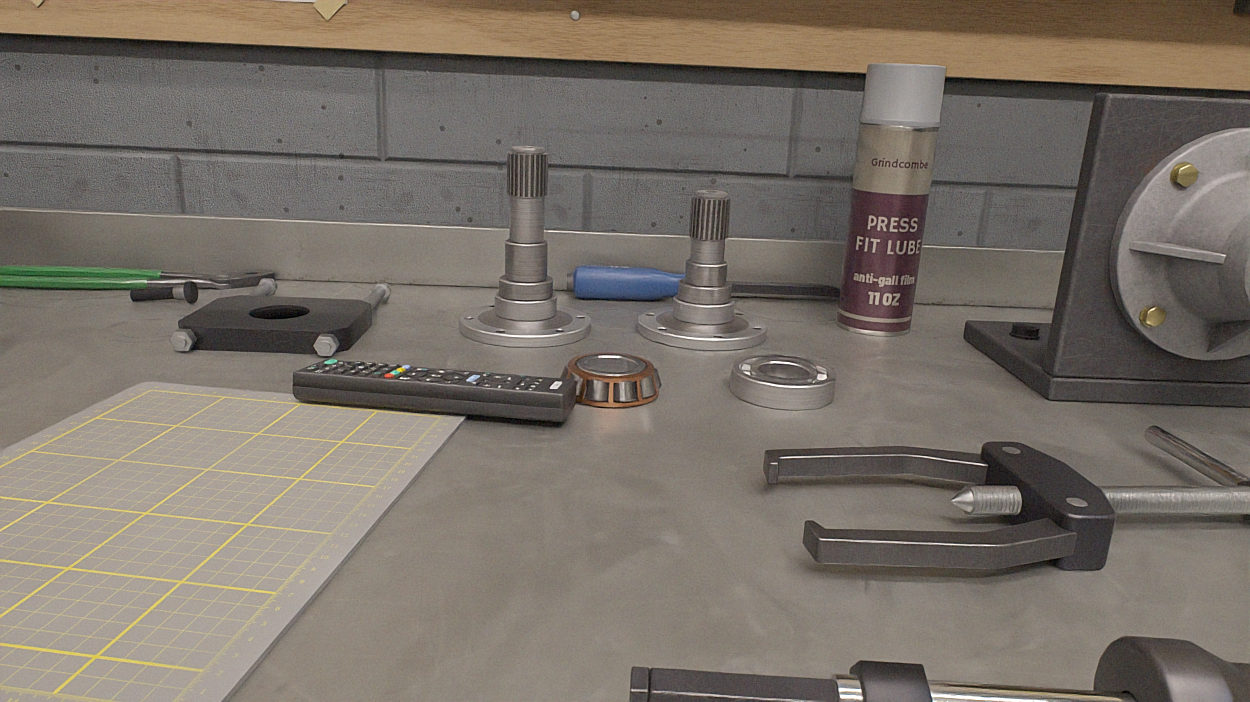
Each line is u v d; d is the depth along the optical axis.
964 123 0.891
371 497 0.442
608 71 0.869
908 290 0.778
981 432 0.572
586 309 0.830
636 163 0.895
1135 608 0.381
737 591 0.380
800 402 0.594
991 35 0.849
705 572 0.394
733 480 0.486
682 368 0.672
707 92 0.877
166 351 0.657
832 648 0.344
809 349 0.736
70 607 0.343
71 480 0.445
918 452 0.483
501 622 0.351
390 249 0.883
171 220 0.870
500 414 0.542
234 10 0.828
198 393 0.569
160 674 0.308
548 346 0.710
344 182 0.895
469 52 0.843
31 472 0.452
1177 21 0.849
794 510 0.455
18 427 0.512
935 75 0.725
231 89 0.867
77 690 0.299
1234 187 0.569
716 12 0.838
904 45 0.850
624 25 0.839
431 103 0.874
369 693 0.308
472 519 0.431
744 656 0.337
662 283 0.861
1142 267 0.596
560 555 0.402
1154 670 0.263
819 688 0.277
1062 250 0.901
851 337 0.777
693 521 0.439
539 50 0.844
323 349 0.652
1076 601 0.384
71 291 0.811
